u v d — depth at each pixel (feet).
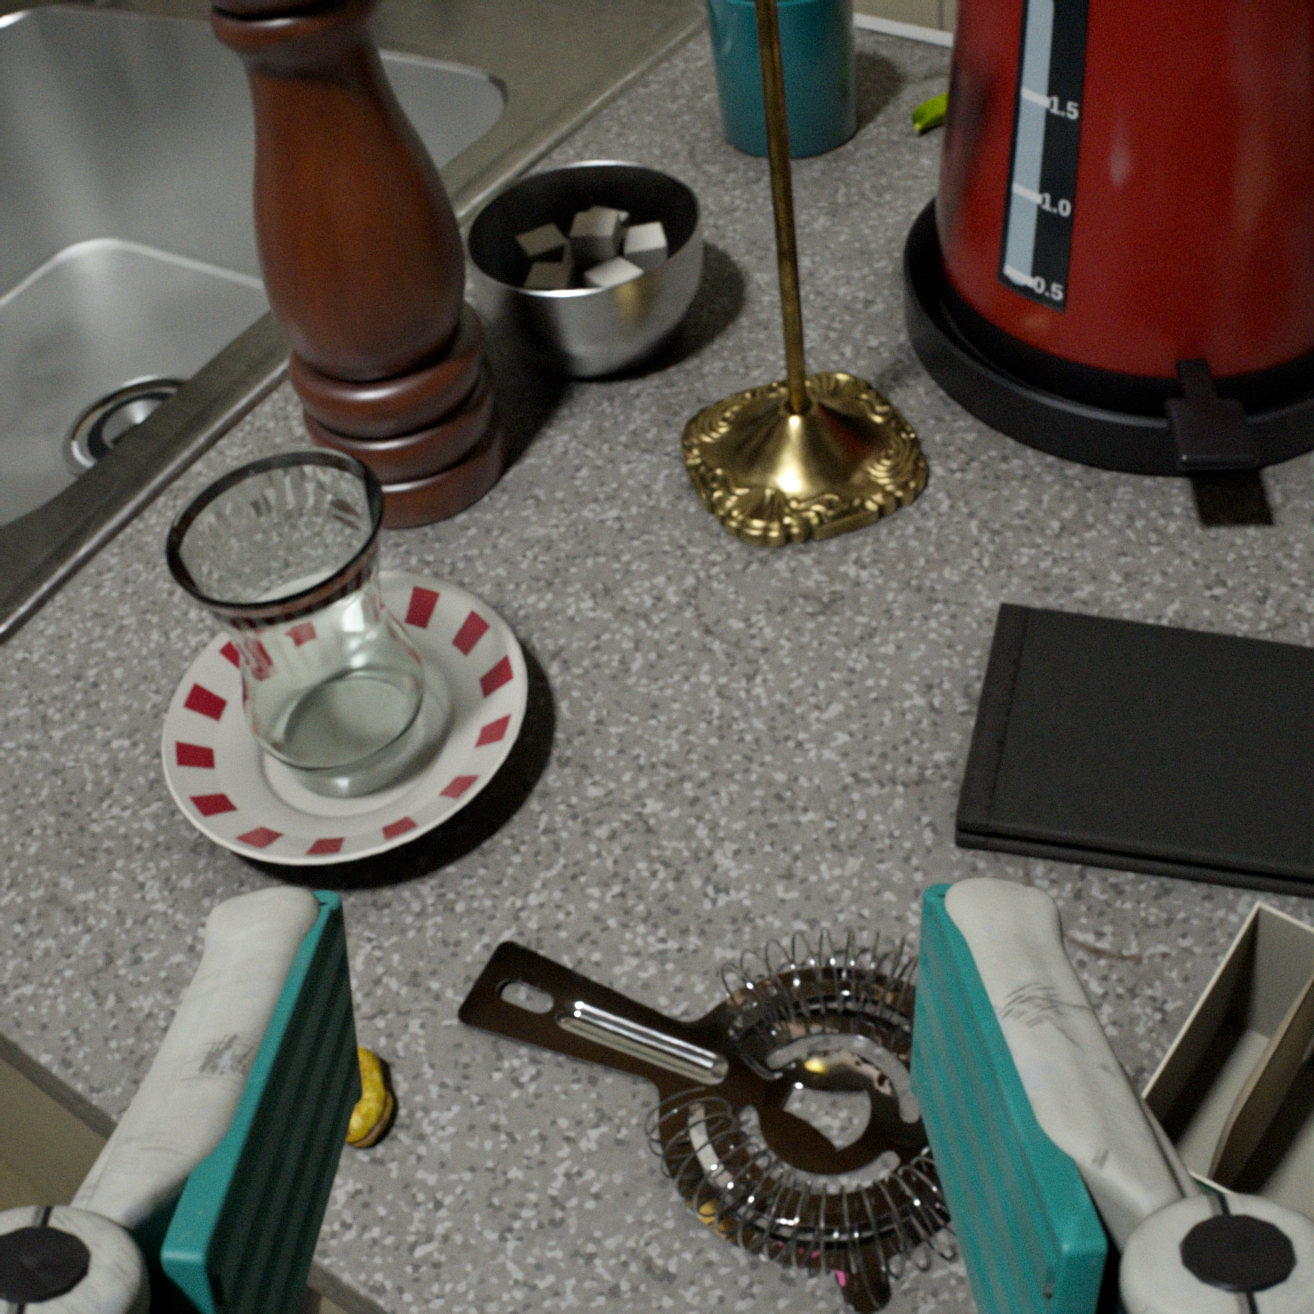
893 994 1.390
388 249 1.625
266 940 0.518
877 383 1.951
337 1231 1.326
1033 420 1.817
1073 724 1.534
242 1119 0.434
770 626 1.716
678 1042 1.407
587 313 1.886
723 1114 1.290
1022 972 0.497
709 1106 1.363
